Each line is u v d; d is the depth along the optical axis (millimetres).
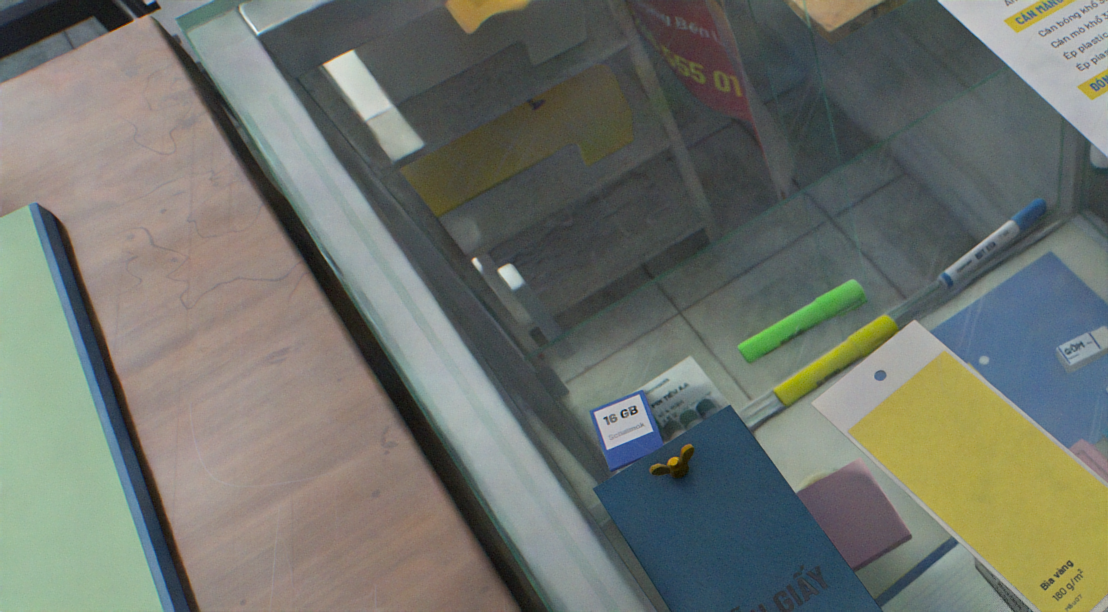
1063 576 363
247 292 435
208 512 389
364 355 421
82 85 494
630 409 398
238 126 1744
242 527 385
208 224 452
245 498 391
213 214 455
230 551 381
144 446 403
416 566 376
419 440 406
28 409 402
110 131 480
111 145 476
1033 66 474
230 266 441
